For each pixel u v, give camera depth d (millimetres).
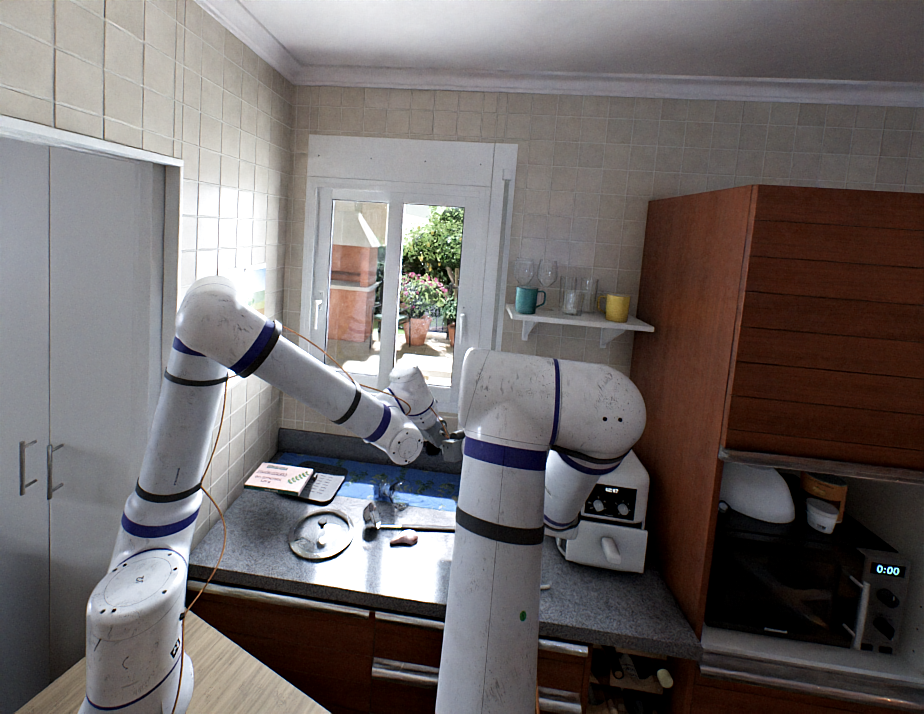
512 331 1648
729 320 1027
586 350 1620
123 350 1166
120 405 1179
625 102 1543
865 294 954
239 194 1341
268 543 1261
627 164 1557
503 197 1584
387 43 1371
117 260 1149
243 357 797
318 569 1180
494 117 1597
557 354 1633
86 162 1139
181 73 1036
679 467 1199
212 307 769
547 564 1255
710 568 1106
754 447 1003
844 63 1286
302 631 1168
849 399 973
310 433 1745
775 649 1068
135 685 719
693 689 1060
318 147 1675
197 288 853
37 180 1159
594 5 1063
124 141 882
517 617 507
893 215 937
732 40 1192
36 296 1184
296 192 1702
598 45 1281
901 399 961
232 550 1225
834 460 986
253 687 847
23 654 1273
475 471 581
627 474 1233
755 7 1023
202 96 1122
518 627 505
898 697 998
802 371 980
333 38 1362
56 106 733
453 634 523
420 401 1190
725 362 1030
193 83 1083
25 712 780
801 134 1487
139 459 1075
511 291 1635
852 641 1069
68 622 1248
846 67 1312
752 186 983
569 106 1565
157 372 1085
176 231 1060
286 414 1773
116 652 702
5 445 1229
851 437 978
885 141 1460
